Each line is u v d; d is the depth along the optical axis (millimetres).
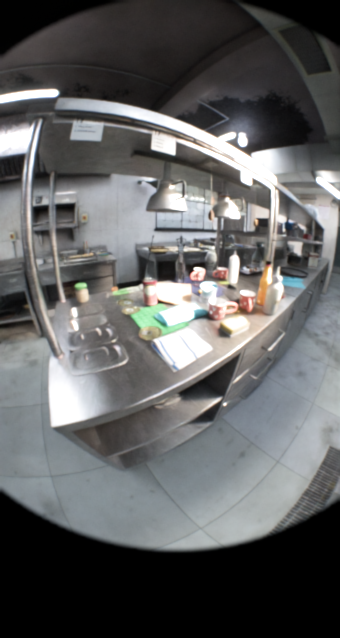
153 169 710
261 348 626
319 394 768
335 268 4868
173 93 981
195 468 458
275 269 1497
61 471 278
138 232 2622
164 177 598
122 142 415
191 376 355
